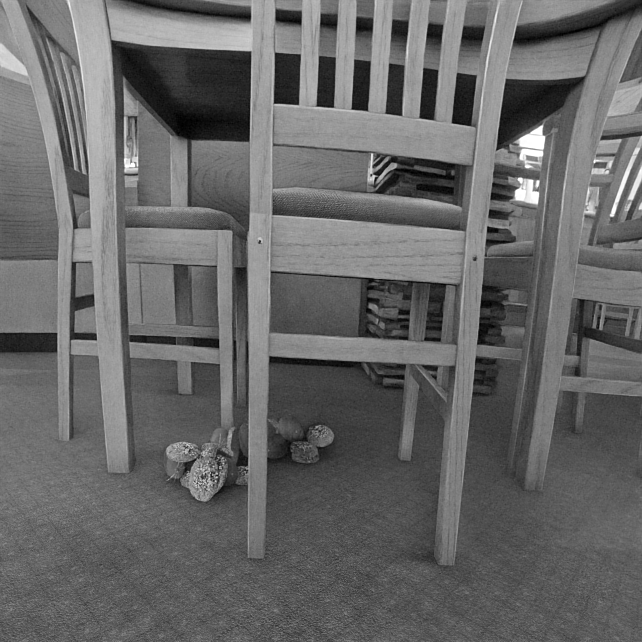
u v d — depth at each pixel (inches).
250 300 26.01
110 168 32.84
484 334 71.52
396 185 67.23
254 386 26.93
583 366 56.27
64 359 43.26
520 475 41.62
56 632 22.18
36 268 81.69
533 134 241.34
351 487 39.47
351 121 23.80
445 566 29.50
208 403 60.56
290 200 26.47
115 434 38.42
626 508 38.75
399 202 26.90
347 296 85.10
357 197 26.82
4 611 23.04
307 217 25.57
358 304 85.55
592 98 32.54
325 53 31.41
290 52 31.33
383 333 74.05
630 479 45.12
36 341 86.02
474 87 38.96
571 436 57.18
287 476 40.78
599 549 32.22
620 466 48.48
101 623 23.08
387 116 23.72
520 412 41.83
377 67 22.96
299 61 37.29
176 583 26.42
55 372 72.16
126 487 37.03
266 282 25.86
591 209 252.52
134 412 55.09
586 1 30.25
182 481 37.68
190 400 61.36
